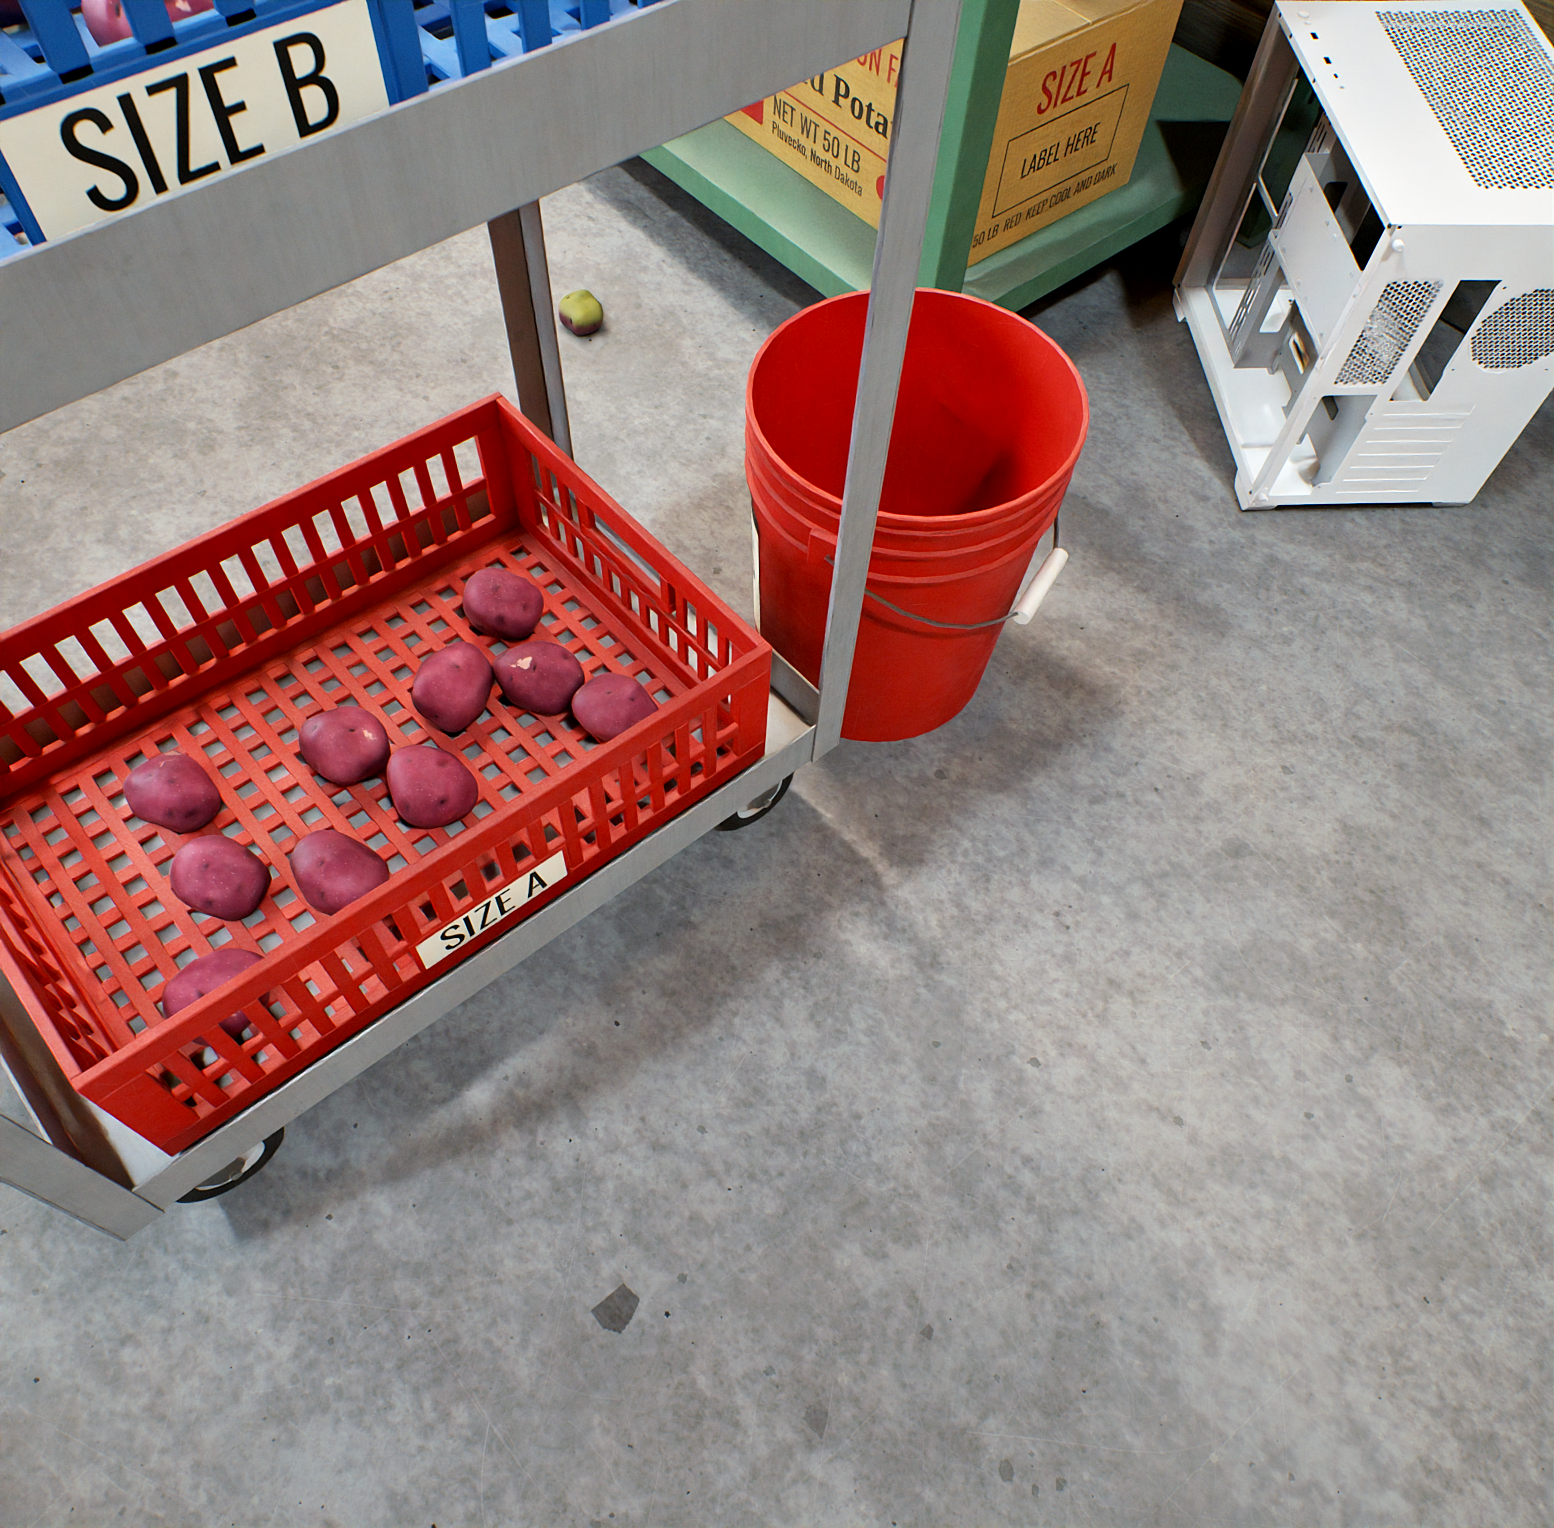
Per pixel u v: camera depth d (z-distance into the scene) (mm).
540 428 1291
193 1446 977
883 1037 1168
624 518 1099
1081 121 1450
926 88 645
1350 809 1317
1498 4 1418
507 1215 1075
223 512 1495
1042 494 1048
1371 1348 1038
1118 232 1561
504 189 523
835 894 1246
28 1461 968
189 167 458
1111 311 1738
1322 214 1354
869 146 1473
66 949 1046
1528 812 1321
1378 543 1520
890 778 1322
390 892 900
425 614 1247
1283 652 1427
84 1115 987
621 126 540
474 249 1771
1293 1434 1003
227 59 441
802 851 1272
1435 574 1495
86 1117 986
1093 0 1364
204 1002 851
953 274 1386
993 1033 1173
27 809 1116
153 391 1600
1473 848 1296
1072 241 1542
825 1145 1113
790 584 1174
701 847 1271
